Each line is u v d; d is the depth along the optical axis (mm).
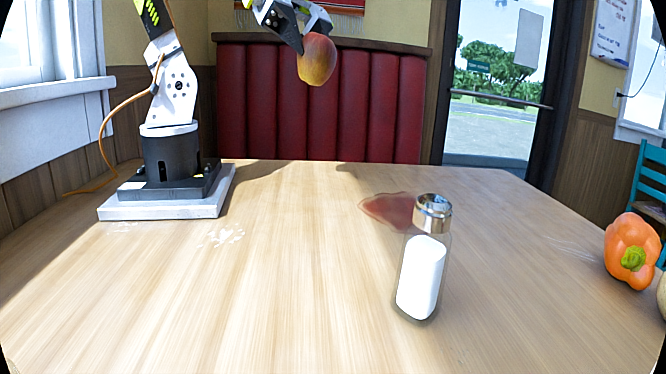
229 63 1053
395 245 339
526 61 1389
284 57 1079
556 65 1392
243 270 277
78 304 201
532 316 231
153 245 297
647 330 195
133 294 226
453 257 320
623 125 1415
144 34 625
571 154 1478
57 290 209
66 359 155
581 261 312
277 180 509
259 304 238
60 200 368
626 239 251
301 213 399
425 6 1157
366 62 1121
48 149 342
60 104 362
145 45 636
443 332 219
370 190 495
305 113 1140
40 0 329
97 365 158
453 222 402
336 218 393
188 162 395
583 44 1260
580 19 1210
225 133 1109
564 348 194
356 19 1152
